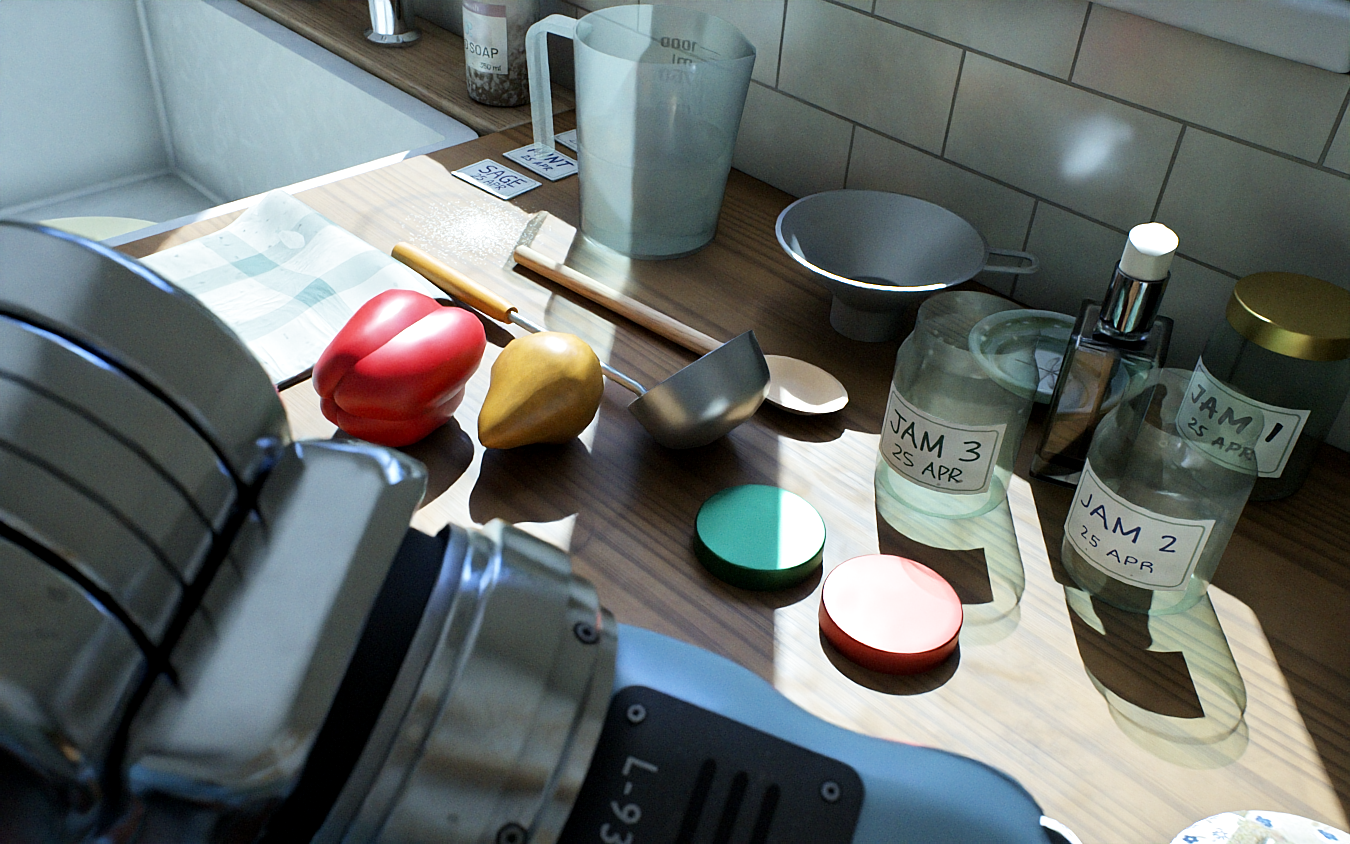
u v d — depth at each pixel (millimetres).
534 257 822
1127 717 547
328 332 735
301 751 155
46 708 145
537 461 666
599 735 183
